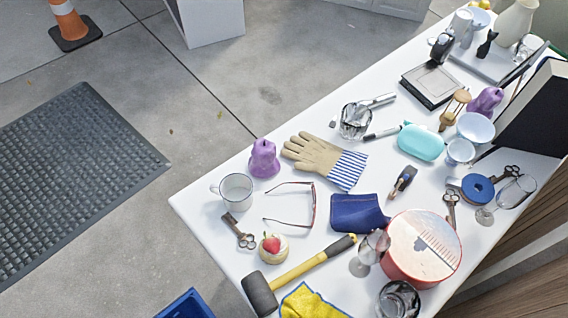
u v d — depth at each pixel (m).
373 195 1.080
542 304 0.689
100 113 2.047
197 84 2.224
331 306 0.910
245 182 1.036
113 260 1.654
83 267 1.626
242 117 2.123
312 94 2.256
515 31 1.391
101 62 2.256
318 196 1.076
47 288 1.566
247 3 2.648
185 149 1.983
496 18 1.449
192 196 1.046
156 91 2.171
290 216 1.036
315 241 1.004
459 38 1.453
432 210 1.081
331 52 2.457
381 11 2.686
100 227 1.727
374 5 2.660
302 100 2.225
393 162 1.158
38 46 2.288
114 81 2.186
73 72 2.199
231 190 1.061
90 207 1.759
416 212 0.967
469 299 1.210
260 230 1.009
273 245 0.923
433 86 1.290
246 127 2.094
